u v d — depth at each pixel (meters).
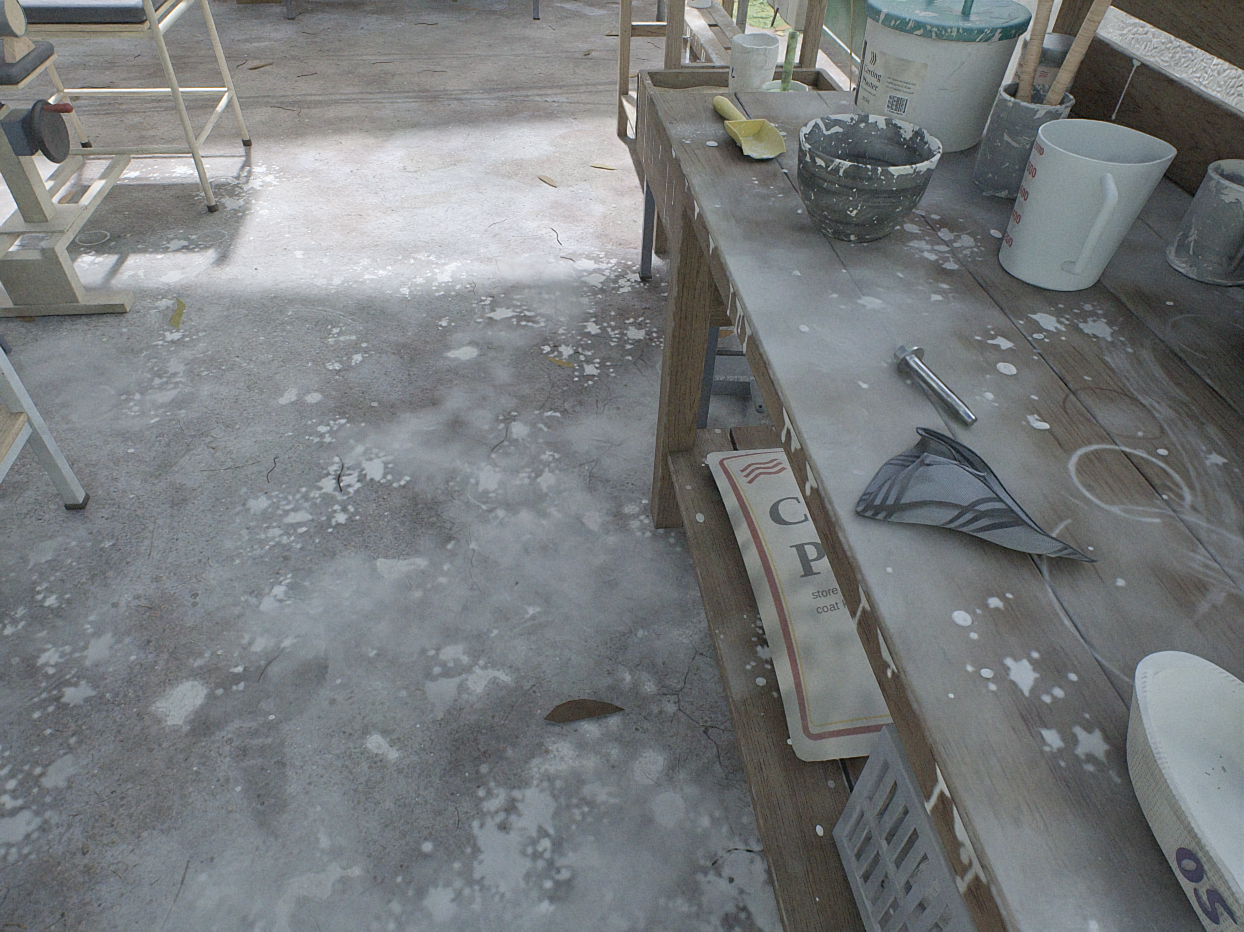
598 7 4.701
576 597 1.600
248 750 1.348
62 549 1.645
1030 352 0.758
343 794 1.299
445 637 1.522
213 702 1.409
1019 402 0.702
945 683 0.495
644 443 1.940
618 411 2.024
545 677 1.467
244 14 4.370
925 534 0.585
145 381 2.049
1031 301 0.825
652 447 1.930
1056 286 0.834
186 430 1.920
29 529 1.681
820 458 0.641
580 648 1.514
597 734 1.389
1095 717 0.482
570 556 1.677
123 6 2.290
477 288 2.424
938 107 1.051
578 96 3.632
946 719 0.477
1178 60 1.947
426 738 1.373
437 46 4.082
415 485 1.812
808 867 1.023
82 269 2.429
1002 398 0.705
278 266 2.479
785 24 4.573
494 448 1.910
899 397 0.702
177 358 2.124
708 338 1.684
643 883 1.210
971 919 0.732
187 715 1.390
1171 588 0.556
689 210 1.006
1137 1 1.092
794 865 1.024
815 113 1.192
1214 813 0.433
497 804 1.296
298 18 4.351
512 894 1.193
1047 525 0.596
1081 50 0.873
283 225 2.669
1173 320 0.807
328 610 1.551
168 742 1.353
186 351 2.147
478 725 1.394
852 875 0.993
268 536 1.689
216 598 1.570
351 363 2.133
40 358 2.105
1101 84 1.168
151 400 1.996
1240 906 0.361
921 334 0.774
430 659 1.486
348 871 1.215
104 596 1.564
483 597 1.593
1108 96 1.155
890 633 0.521
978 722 0.477
